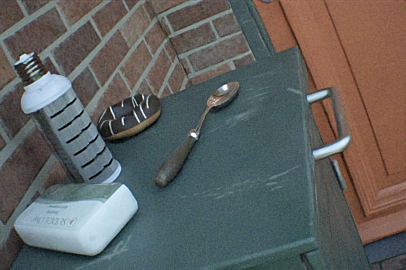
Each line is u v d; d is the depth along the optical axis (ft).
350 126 5.327
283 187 1.584
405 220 5.709
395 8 4.714
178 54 4.894
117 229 1.761
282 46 5.030
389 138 5.356
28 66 2.023
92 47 3.355
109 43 3.612
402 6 4.694
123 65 3.717
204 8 4.656
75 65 3.068
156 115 2.538
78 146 2.108
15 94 2.418
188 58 4.904
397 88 5.087
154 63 4.306
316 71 5.046
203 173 1.898
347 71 5.099
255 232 1.451
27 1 2.776
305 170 1.609
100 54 3.425
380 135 5.353
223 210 1.625
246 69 2.658
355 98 5.221
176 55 4.951
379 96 5.154
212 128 2.210
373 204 5.700
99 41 3.482
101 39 3.536
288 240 1.353
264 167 1.740
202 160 1.992
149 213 1.818
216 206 1.664
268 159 1.773
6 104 2.327
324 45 4.998
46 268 1.792
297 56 2.500
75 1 3.329
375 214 5.796
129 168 2.239
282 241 1.361
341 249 2.189
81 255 1.767
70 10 3.224
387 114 5.233
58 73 2.854
